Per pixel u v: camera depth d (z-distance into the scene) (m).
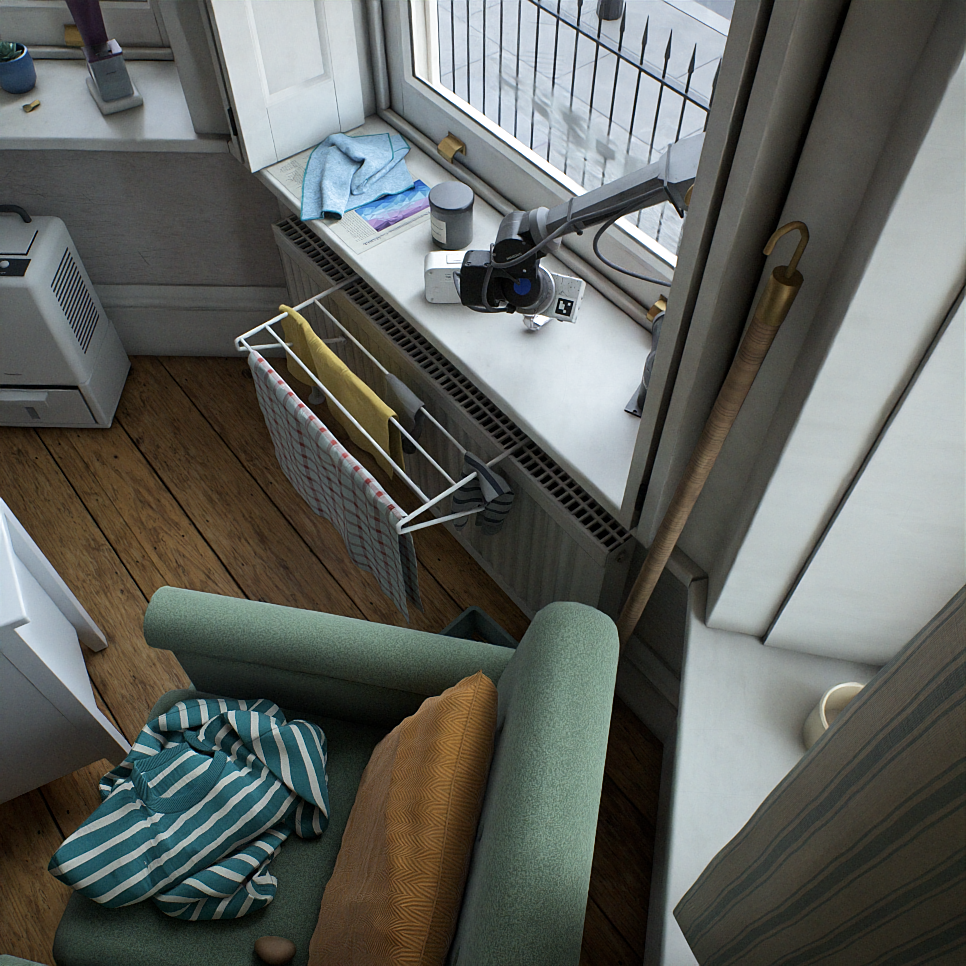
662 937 0.952
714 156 0.763
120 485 2.096
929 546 0.911
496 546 1.689
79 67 1.883
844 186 0.722
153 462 2.135
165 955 1.157
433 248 1.565
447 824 0.959
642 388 1.326
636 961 1.536
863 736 0.429
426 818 0.965
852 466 0.854
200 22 1.575
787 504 0.919
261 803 1.201
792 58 0.667
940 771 0.364
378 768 1.115
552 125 1.437
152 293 2.170
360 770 1.294
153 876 1.168
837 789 0.465
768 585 1.046
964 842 0.391
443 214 1.499
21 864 1.622
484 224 1.601
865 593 1.001
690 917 0.837
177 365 2.310
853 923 0.537
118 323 2.239
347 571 1.968
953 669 0.343
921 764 0.376
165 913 1.169
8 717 1.386
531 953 0.832
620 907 1.585
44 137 1.746
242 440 2.173
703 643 1.141
